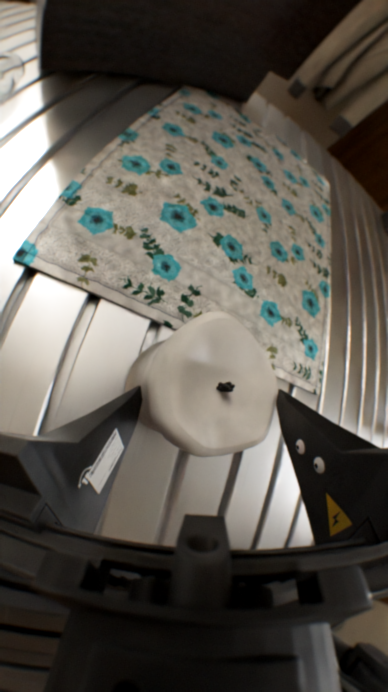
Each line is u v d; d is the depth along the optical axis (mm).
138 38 153
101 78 189
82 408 144
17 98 143
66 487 65
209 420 107
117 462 99
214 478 175
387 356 342
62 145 170
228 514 175
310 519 77
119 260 166
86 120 179
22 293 147
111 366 157
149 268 175
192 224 199
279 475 203
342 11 101
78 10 86
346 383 271
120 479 146
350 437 72
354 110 403
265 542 186
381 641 564
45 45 123
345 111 425
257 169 261
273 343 217
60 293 149
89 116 179
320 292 266
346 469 61
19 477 51
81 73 178
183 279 186
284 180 284
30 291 140
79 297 154
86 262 155
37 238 142
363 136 561
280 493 201
